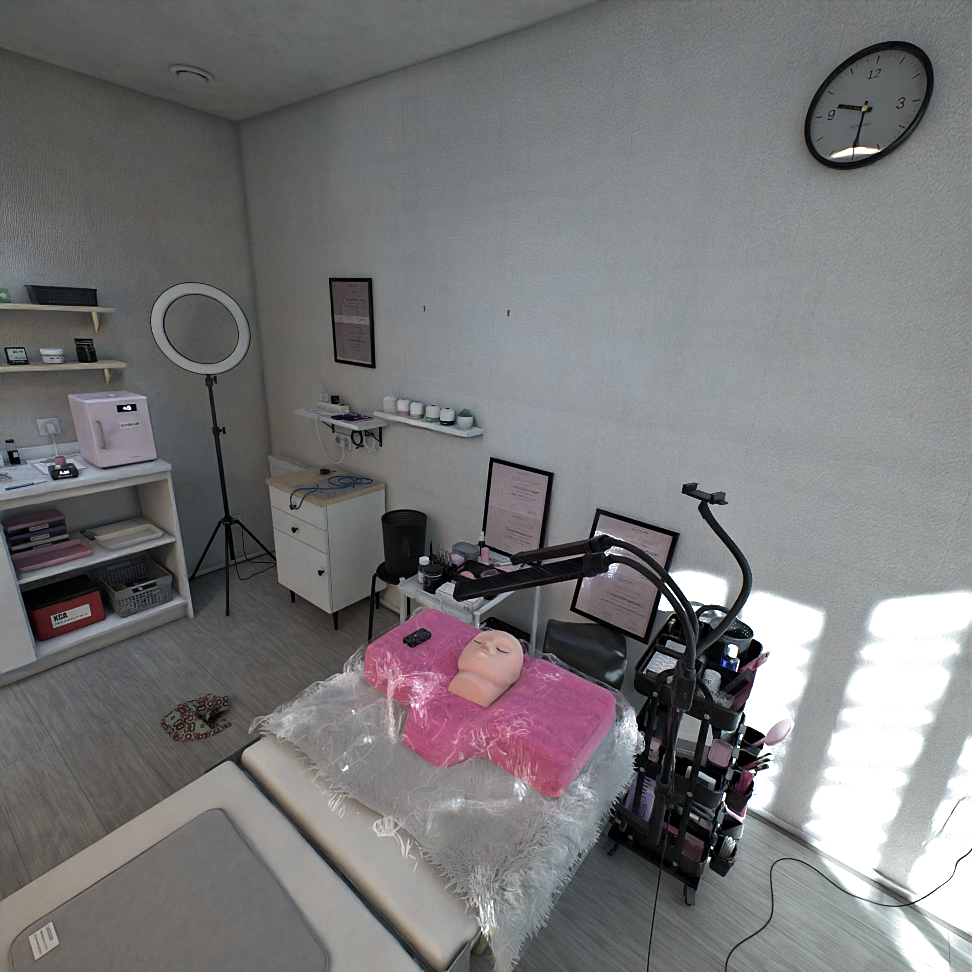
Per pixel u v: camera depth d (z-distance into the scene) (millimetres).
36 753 2071
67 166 2469
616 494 2011
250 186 3019
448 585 2020
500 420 2281
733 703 1510
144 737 2158
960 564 1423
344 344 2812
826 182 1412
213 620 2938
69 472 2365
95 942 912
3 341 2441
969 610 1435
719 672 1615
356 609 3099
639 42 1613
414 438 2654
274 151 2812
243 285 3186
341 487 2754
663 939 1550
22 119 2328
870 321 1420
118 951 900
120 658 2610
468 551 2254
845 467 1530
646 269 1749
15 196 2364
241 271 3158
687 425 1782
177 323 2962
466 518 2554
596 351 1926
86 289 2490
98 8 1865
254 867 1033
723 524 1785
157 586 2803
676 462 1836
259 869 1030
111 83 2522
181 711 2245
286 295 3052
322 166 2609
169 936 922
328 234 2699
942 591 1461
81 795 1908
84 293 2491
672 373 1774
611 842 1750
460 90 2031
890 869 1718
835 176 1398
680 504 1862
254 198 3023
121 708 2301
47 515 2625
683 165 1612
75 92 2436
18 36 2122
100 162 2554
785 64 1411
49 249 2487
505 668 1371
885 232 1362
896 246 1355
